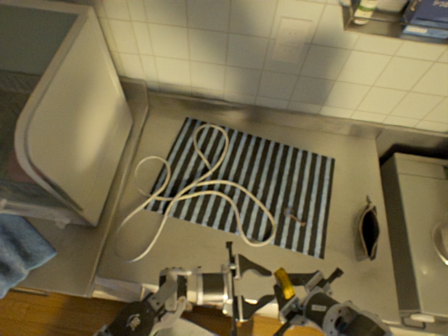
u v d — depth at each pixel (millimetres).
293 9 615
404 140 920
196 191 813
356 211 812
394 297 711
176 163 852
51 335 1317
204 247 746
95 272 695
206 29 687
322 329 456
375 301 704
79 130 578
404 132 886
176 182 823
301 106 875
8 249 682
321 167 869
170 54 769
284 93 837
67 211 632
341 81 768
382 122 885
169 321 498
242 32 681
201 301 531
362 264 745
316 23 636
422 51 658
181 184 821
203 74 816
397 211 854
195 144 877
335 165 879
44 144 474
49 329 1328
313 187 837
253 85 827
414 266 745
